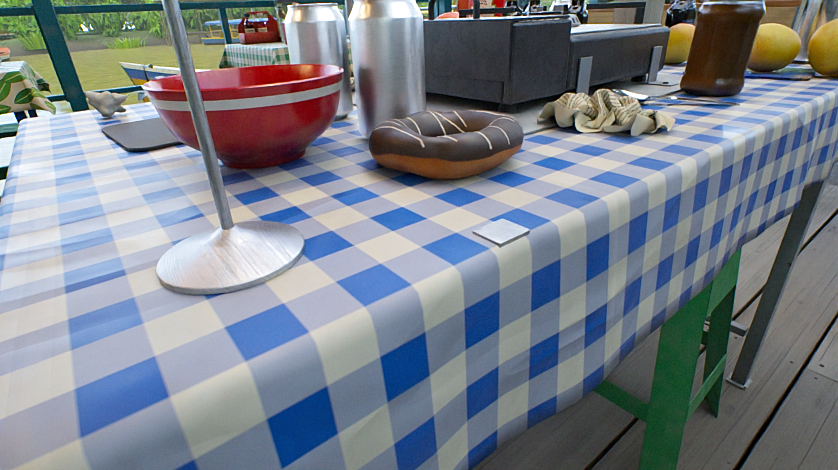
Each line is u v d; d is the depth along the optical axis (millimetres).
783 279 935
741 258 1604
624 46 570
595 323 294
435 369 212
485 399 251
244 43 2367
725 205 400
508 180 313
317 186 318
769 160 454
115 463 132
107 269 221
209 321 179
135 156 414
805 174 542
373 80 383
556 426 996
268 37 2412
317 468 180
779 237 1732
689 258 377
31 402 143
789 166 502
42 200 317
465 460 256
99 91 2504
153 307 189
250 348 163
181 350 164
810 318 1289
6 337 175
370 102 393
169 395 144
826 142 585
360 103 403
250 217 273
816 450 914
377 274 206
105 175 365
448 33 508
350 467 192
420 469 224
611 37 547
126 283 208
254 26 2434
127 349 165
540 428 993
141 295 198
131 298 196
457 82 525
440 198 288
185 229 261
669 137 394
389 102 389
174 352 163
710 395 1009
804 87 585
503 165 343
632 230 299
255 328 173
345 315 179
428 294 198
